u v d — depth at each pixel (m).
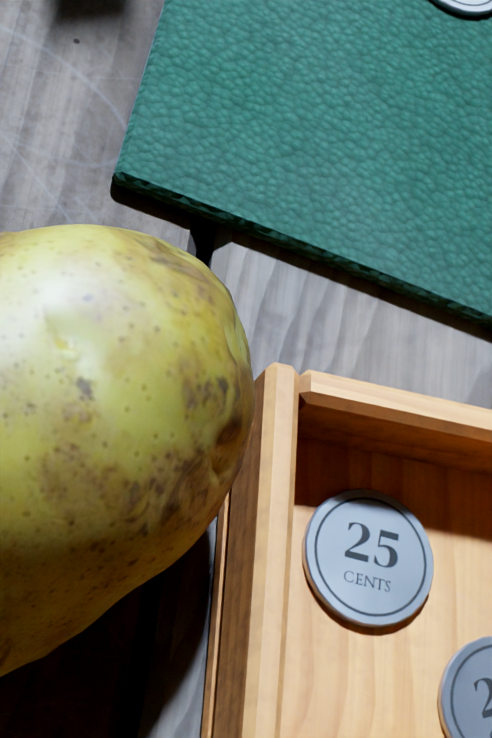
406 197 0.281
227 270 0.270
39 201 0.268
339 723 0.232
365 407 0.239
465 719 0.235
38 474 0.197
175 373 0.205
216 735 0.224
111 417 0.201
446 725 0.234
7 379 0.198
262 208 0.272
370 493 0.248
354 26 0.296
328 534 0.243
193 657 0.238
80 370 0.201
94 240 0.214
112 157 0.275
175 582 0.243
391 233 0.276
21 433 0.197
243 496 0.236
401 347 0.271
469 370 0.272
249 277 0.270
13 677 0.231
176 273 0.215
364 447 0.251
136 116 0.275
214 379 0.209
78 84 0.281
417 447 0.248
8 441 0.196
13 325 0.202
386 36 0.297
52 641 0.212
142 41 0.288
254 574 0.224
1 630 0.203
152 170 0.270
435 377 0.270
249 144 0.278
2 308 0.203
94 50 0.285
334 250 0.272
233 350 0.216
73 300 0.205
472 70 0.299
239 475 0.241
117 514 0.202
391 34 0.298
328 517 0.245
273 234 0.271
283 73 0.287
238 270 0.270
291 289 0.271
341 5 0.298
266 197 0.273
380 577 0.242
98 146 0.276
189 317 0.209
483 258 0.279
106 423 0.200
